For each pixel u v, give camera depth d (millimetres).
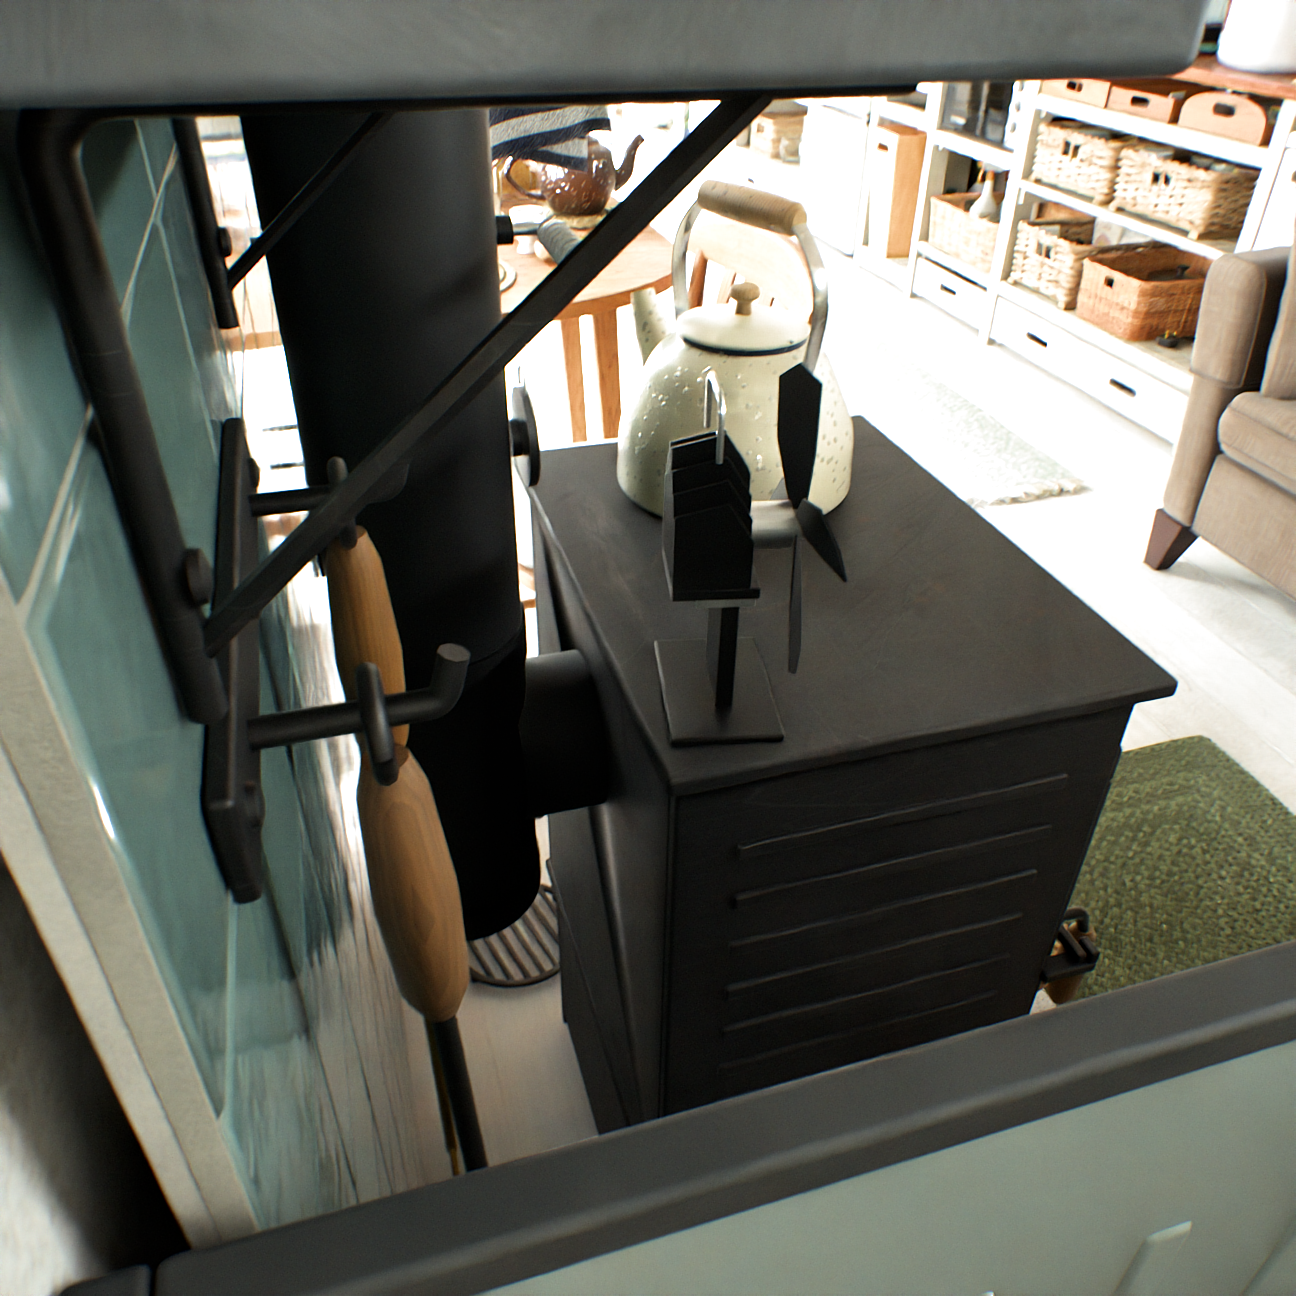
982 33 128
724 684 605
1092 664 663
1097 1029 228
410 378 563
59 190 148
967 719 616
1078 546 2457
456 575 640
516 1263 193
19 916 198
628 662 657
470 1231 191
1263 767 1825
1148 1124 250
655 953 715
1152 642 2136
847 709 622
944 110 3642
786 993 737
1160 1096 243
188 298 323
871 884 696
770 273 1512
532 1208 194
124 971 157
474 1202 195
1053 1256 280
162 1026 166
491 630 680
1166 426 2883
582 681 770
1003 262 3445
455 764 719
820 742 597
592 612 704
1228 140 2545
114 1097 236
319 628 797
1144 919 1536
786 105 5379
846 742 597
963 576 749
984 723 618
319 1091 324
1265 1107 266
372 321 542
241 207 687
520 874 820
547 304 178
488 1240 190
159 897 162
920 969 771
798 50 123
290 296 550
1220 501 2141
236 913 228
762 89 169
